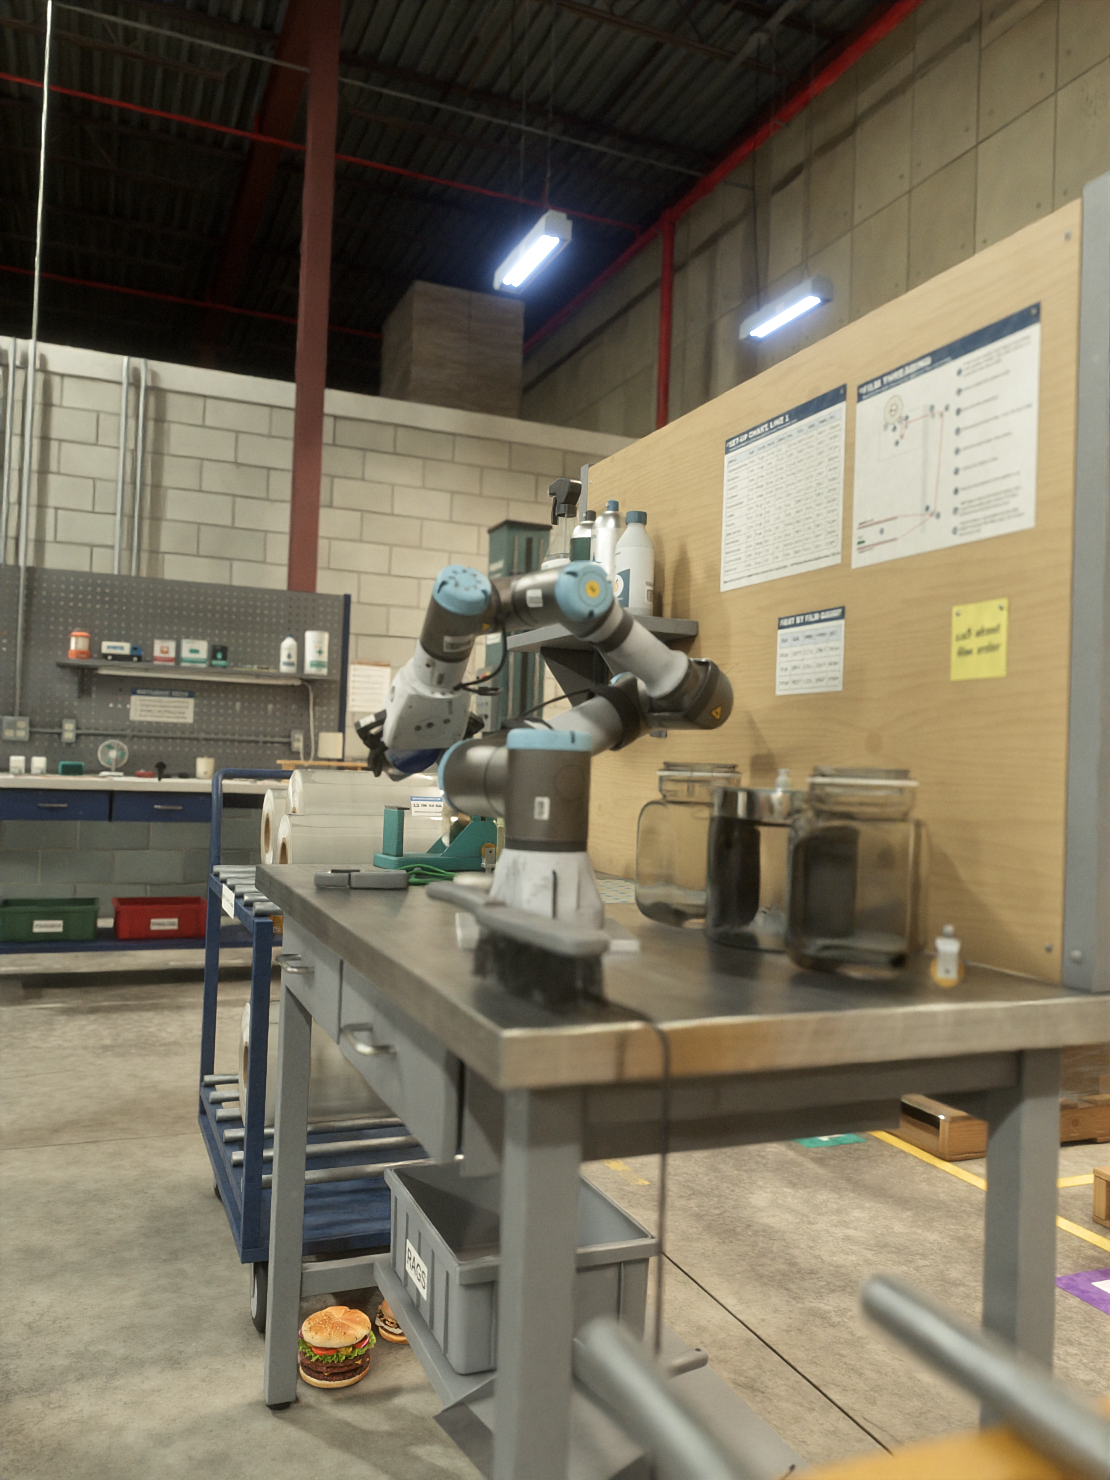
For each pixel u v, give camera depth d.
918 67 7.466
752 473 1.548
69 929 4.869
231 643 5.524
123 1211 2.547
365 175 10.406
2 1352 1.939
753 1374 1.958
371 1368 1.932
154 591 5.390
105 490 6.911
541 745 1.165
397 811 1.829
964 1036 0.927
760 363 9.101
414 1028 1.078
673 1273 2.338
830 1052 0.877
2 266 11.425
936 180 7.257
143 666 5.162
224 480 7.180
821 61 8.362
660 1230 0.777
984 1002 0.940
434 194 10.786
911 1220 2.665
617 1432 1.390
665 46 8.445
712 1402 1.469
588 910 1.170
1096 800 1.001
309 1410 1.801
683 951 1.145
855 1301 2.244
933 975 0.983
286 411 7.333
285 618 5.625
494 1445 0.864
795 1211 2.693
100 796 4.662
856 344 1.348
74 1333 2.011
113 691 5.317
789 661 1.447
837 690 1.351
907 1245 2.522
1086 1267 2.442
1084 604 1.022
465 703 1.379
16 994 4.712
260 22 8.282
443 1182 1.879
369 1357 1.924
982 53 6.920
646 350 11.016
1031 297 1.096
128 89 9.253
